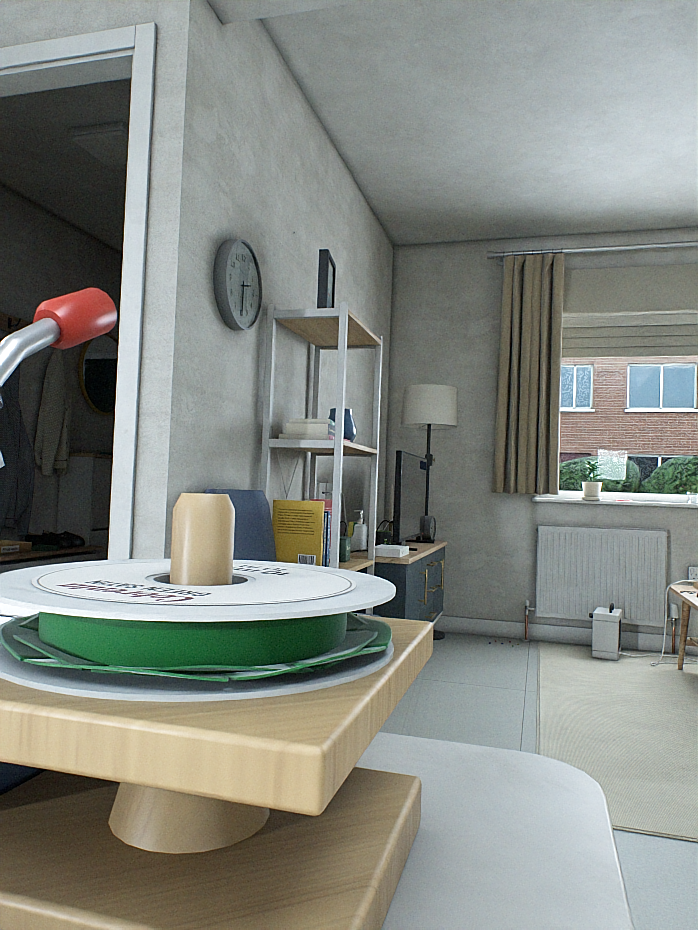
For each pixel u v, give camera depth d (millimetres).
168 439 1868
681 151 3158
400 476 3240
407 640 189
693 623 3934
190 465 1984
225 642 143
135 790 164
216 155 2088
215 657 142
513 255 4078
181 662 141
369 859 157
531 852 192
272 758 110
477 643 4002
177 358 1898
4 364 305
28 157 3459
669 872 1609
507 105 2839
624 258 4122
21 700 126
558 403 4035
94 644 144
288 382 2725
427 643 207
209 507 172
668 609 3972
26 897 138
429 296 4434
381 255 4190
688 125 2938
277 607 141
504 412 4121
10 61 2052
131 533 1880
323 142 3066
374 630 181
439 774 243
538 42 2437
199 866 152
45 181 3731
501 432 4125
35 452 4068
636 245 3972
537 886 176
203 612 133
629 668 3511
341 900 141
